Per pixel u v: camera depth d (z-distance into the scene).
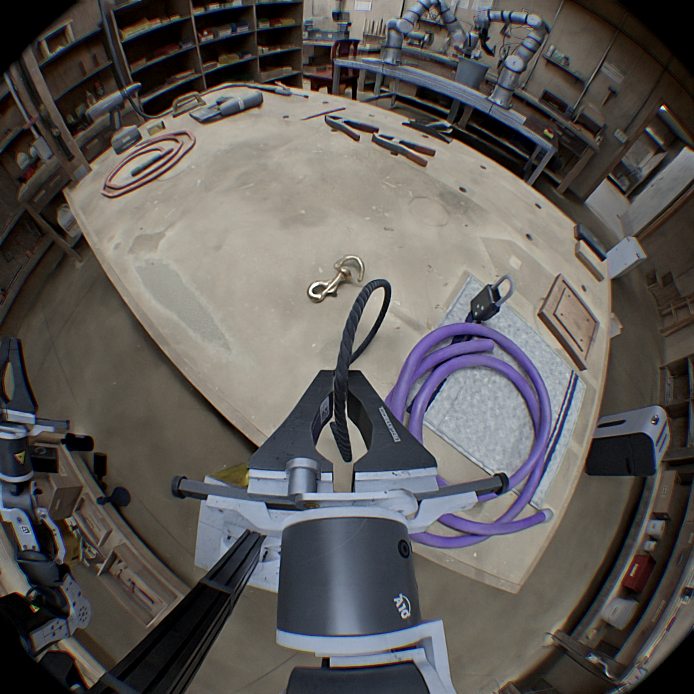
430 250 0.423
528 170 1.775
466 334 0.364
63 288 1.226
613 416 1.086
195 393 1.129
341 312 0.371
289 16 1.039
